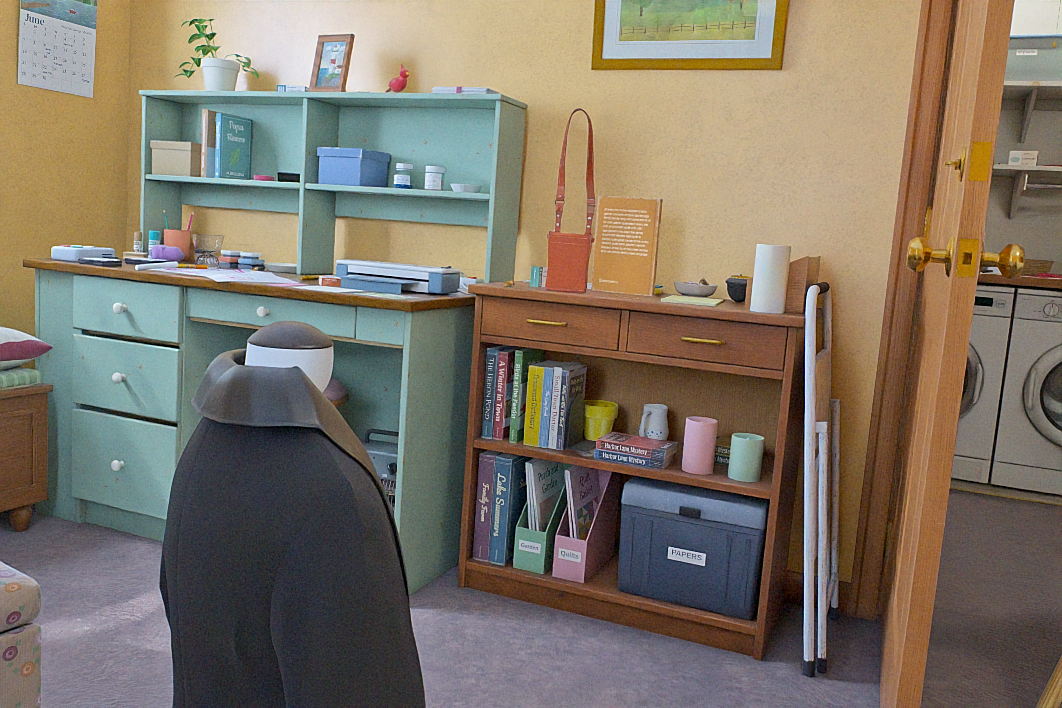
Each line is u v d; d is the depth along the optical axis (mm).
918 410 1804
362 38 2835
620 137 2542
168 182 3068
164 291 2441
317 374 833
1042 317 3743
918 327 2216
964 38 1767
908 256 1410
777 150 2381
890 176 2280
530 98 2636
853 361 2354
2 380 2434
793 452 2228
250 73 3013
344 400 2557
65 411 2655
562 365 2323
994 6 1302
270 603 736
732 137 2423
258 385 782
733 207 2438
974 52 1462
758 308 2041
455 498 2505
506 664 1999
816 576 2436
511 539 2404
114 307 2479
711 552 2151
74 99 3027
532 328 2252
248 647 749
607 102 2548
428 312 2245
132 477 2548
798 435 2291
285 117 2928
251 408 774
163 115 3015
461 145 2694
